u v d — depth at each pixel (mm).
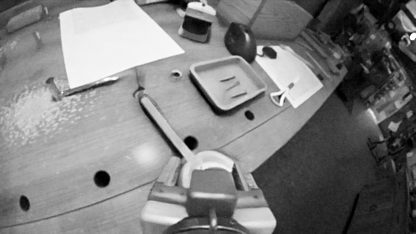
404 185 589
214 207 70
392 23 1060
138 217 135
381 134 3416
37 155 122
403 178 669
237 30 331
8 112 122
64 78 188
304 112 329
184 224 61
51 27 232
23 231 64
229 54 349
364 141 2297
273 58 402
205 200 69
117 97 204
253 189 110
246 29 324
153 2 383
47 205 100
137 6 360
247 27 341
